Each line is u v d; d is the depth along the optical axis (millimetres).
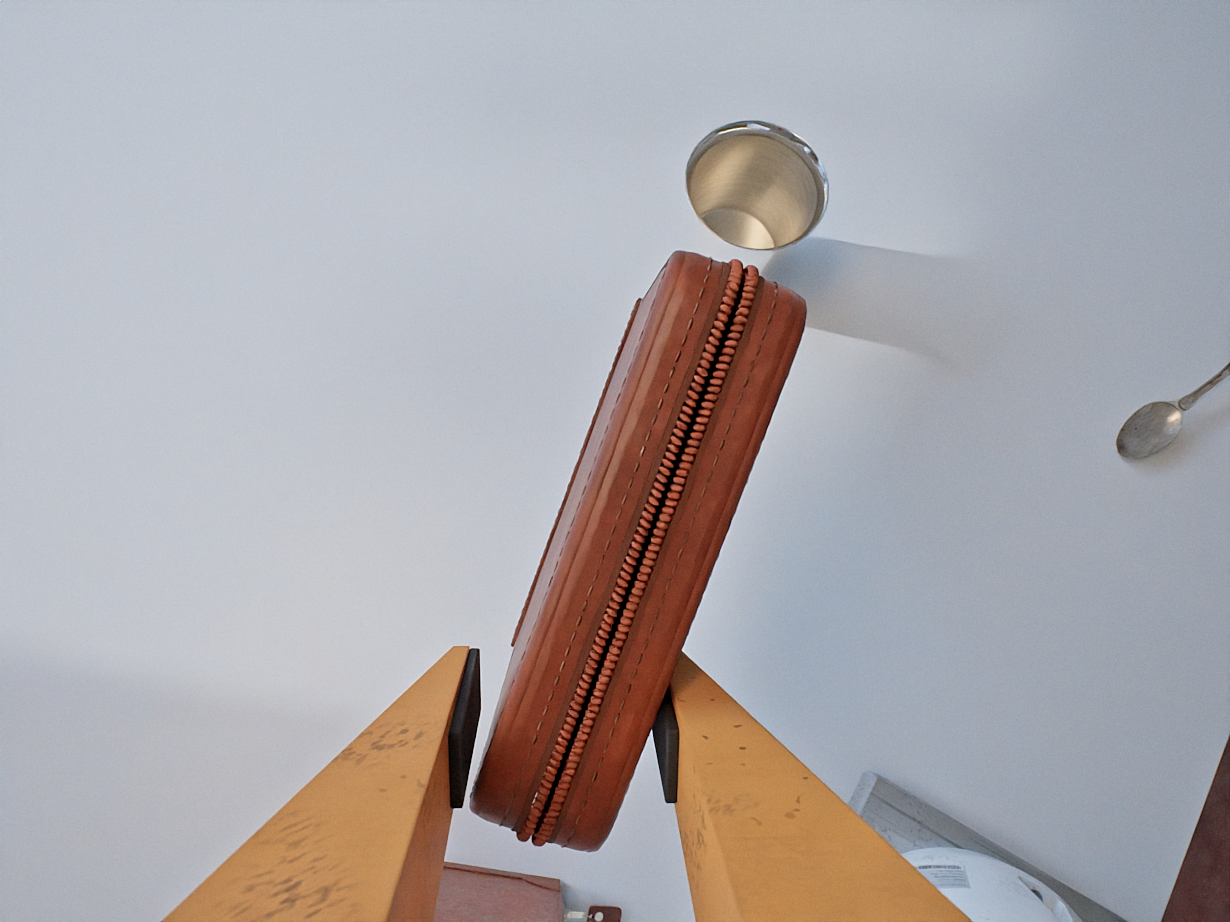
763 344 132
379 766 118
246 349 469
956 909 90
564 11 537
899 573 467
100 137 492
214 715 423
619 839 424
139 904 401
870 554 469
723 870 98
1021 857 437
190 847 408
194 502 447
